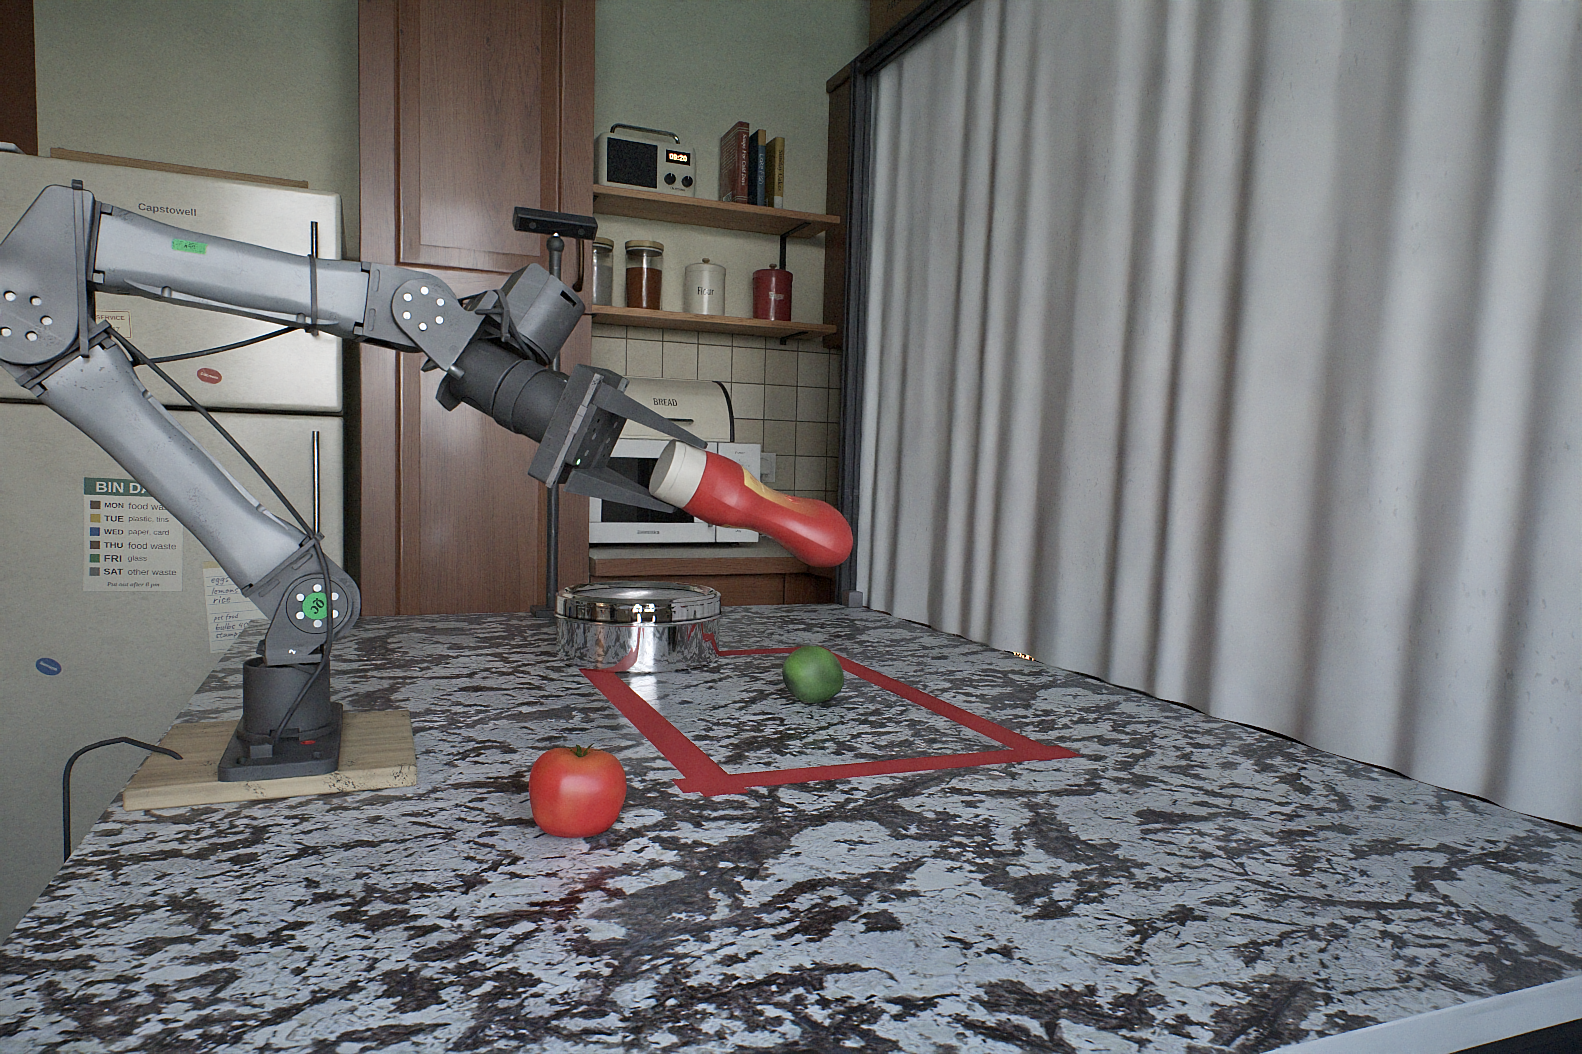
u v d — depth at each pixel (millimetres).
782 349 2937
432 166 2020
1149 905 586
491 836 665
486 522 2109
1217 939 545
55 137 2272
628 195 2547
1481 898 610
